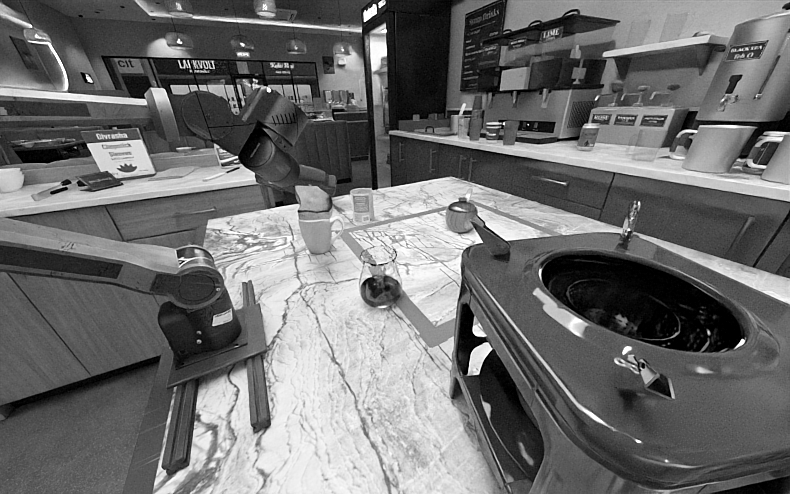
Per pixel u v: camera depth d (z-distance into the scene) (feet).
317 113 23.748
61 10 21.998
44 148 11.535
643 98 4.516
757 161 2.552
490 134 4.961
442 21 7.768
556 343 0.565
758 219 2.397
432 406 1.163
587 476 0.457
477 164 5.323
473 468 0.962
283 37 30.376
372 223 2.981
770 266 2.396
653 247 0.910
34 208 2.856
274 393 1.238
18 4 17.846
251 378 1.236
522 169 4.436
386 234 2.719
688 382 0.480
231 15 25.265
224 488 0.933
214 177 3.720
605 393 0.466
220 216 3.707
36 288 3.152
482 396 0.950
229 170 4.095
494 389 0.965
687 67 4.000
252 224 3.065
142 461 1.021
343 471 0.965
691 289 0.717
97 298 3.454
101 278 0.992
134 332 3.804
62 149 11.988
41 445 3.296
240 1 22.086
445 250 2.387
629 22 4.459
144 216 3.335
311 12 25.223
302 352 1.440
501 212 3.157
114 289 3.497
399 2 7.096
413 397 1.201
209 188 3.483
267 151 1.216
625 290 0.797
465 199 2.598
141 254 1.074
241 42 19.872
